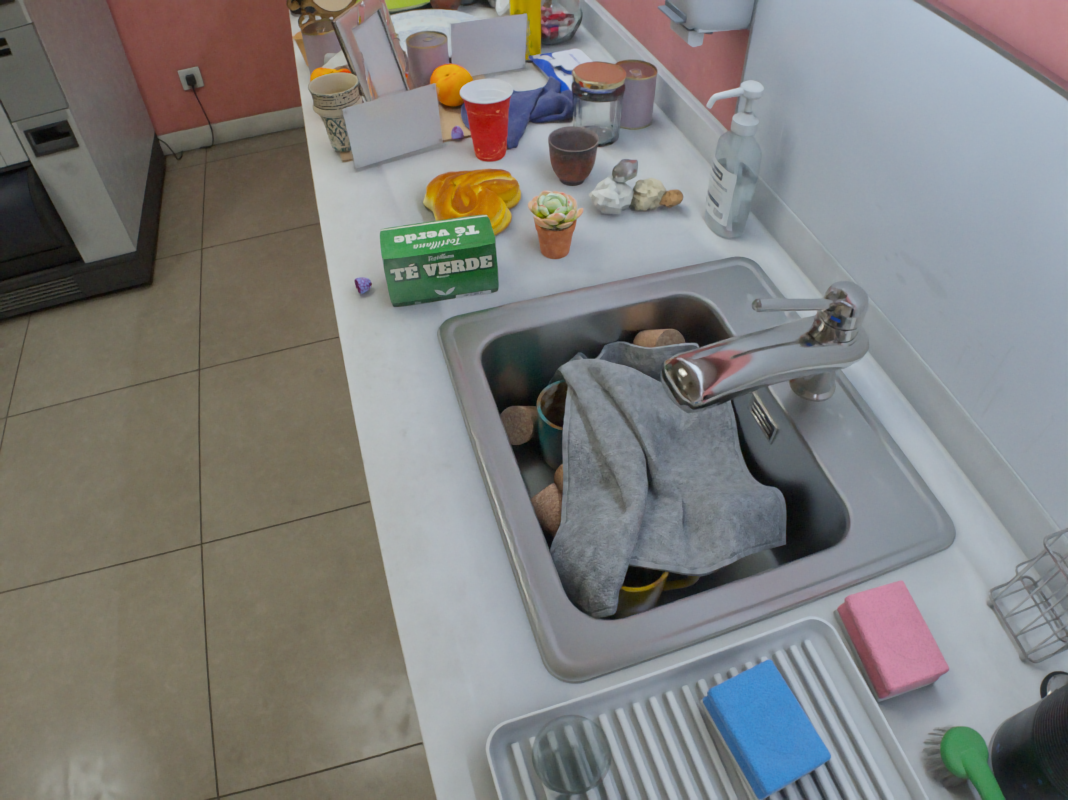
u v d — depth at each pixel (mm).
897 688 549
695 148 1132
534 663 601
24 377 1983
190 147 2796
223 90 2685
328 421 1886
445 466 733
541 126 1179
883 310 796
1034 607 626
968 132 611
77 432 1851
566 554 745
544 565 660
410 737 1369
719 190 939
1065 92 501
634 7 1243
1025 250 585
